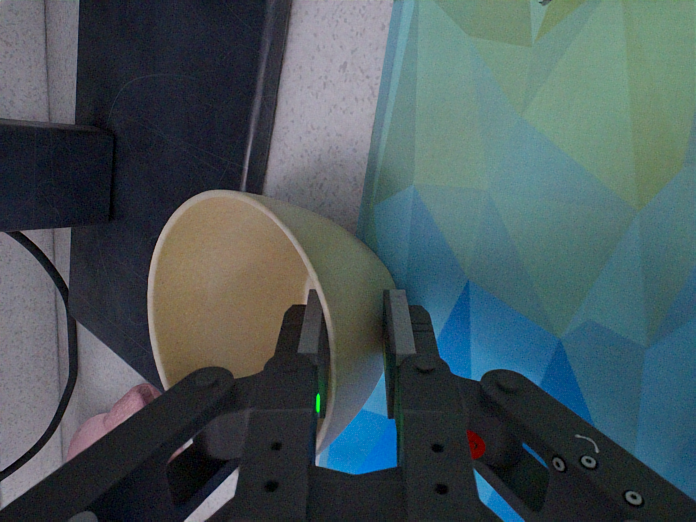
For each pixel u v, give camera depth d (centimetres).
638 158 15.2
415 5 19.1
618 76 15.3
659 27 14.5
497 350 18.8
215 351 21.8
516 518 19.1
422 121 19.5
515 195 17.6
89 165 30.3
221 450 11.9
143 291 31.4
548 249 17.2
